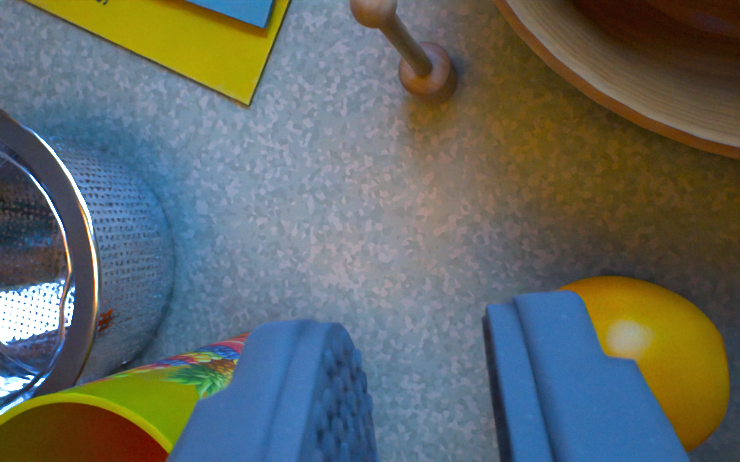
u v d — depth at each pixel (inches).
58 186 9.18
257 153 11.31
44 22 12.22
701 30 9.24
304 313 11.24
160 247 11.34
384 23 6.50
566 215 10.09
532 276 10.26
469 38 10.33
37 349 12.61
